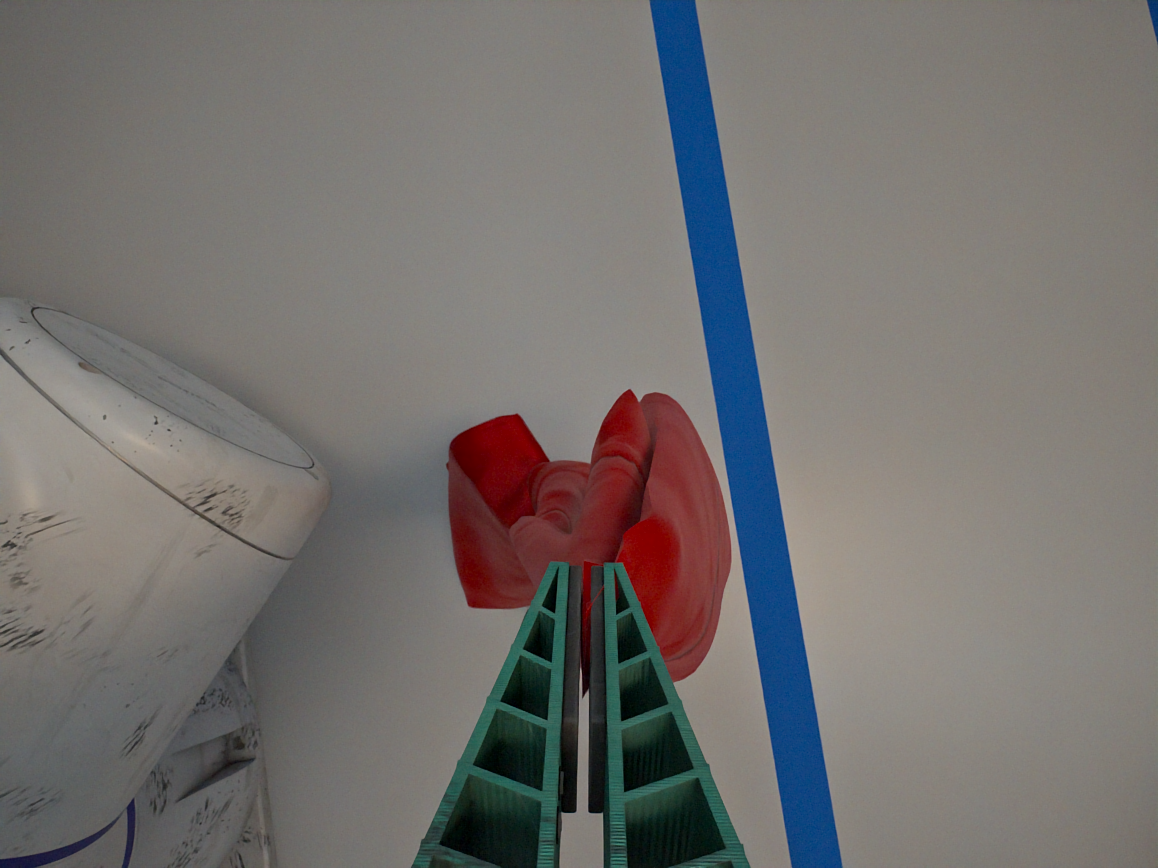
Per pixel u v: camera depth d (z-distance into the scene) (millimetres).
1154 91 560
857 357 543
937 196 554
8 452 248
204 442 274
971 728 518
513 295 549
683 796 82
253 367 546
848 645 524
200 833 452
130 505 261
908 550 529
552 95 563
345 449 539
